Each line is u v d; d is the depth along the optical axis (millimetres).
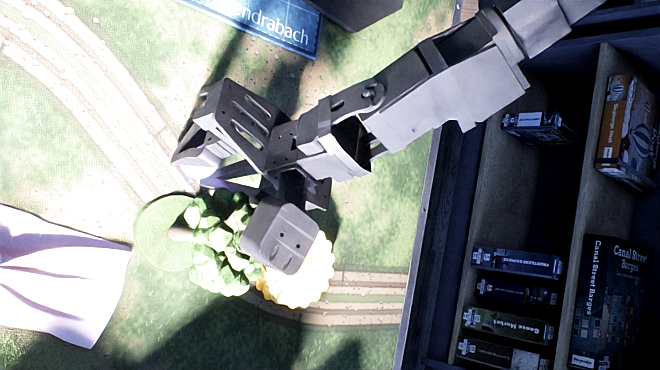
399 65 491
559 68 2376
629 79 2033
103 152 580
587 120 2445
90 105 570
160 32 611
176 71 624
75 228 566
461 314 2248
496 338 2397
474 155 2374
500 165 2366
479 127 2384
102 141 579
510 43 458
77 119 563
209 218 529
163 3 612
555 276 2068
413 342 2288
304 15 721
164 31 614
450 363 2234
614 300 1987
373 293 819
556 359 1978
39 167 544
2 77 522
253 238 489
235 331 682
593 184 2055
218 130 524
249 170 622
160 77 613
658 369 2099
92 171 574
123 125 591
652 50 2077
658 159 2201
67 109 557
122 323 599
